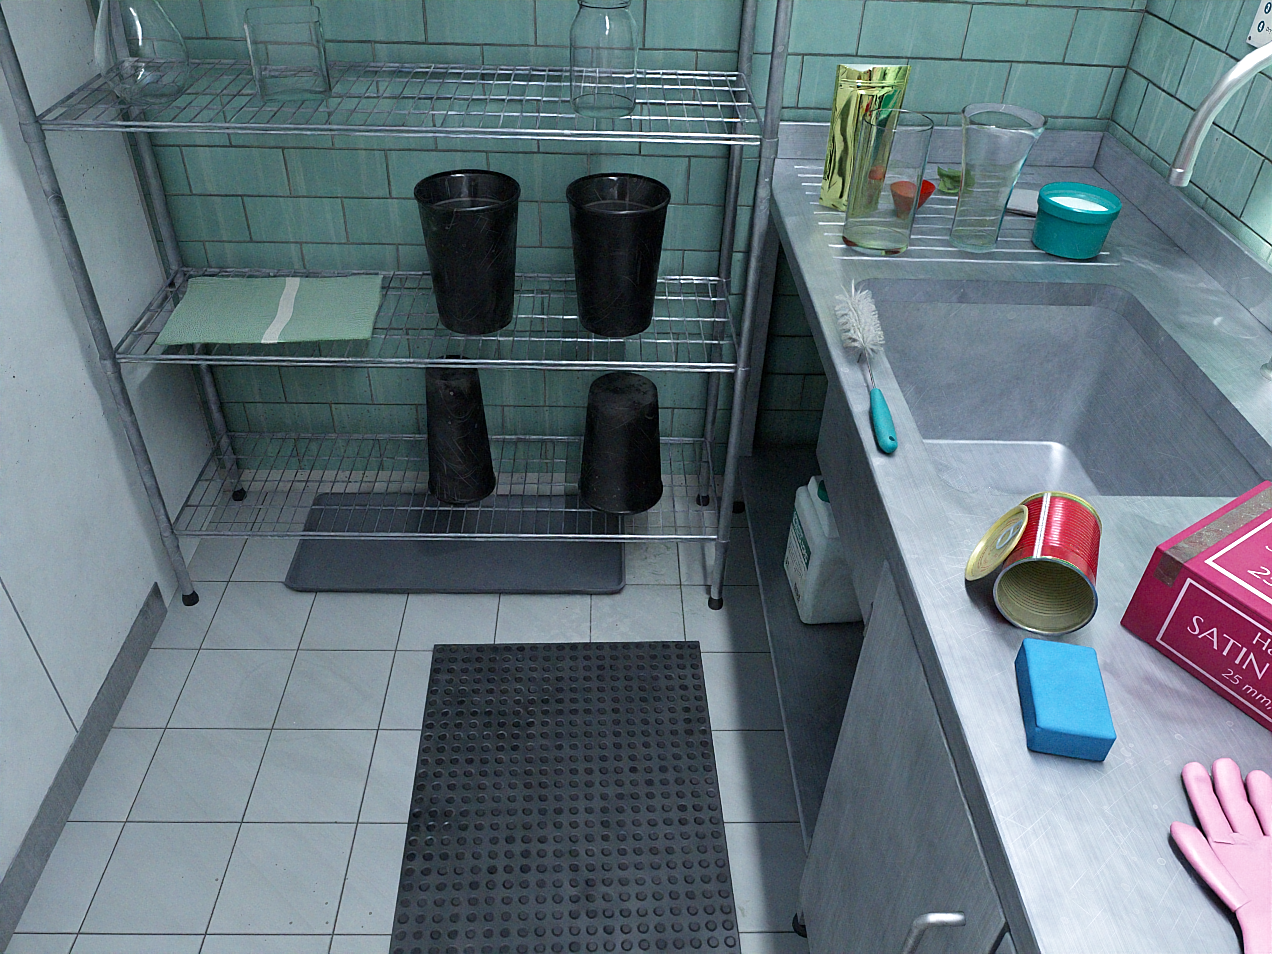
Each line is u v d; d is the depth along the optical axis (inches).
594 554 90.01
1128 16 70.62
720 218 79.50
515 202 68.29
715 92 67.44
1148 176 68.76
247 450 92.45
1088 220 60.62
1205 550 34.36
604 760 72.15
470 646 80.52
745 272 82.51
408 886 63.78
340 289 77.39
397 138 74.79
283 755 71.71
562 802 69.21
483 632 82.13
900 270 60.52
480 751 72.38
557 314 84.48
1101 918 27.53
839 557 69.96
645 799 69.64
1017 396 65.24
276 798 68.85
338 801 68.86
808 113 74.46
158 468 80.90
